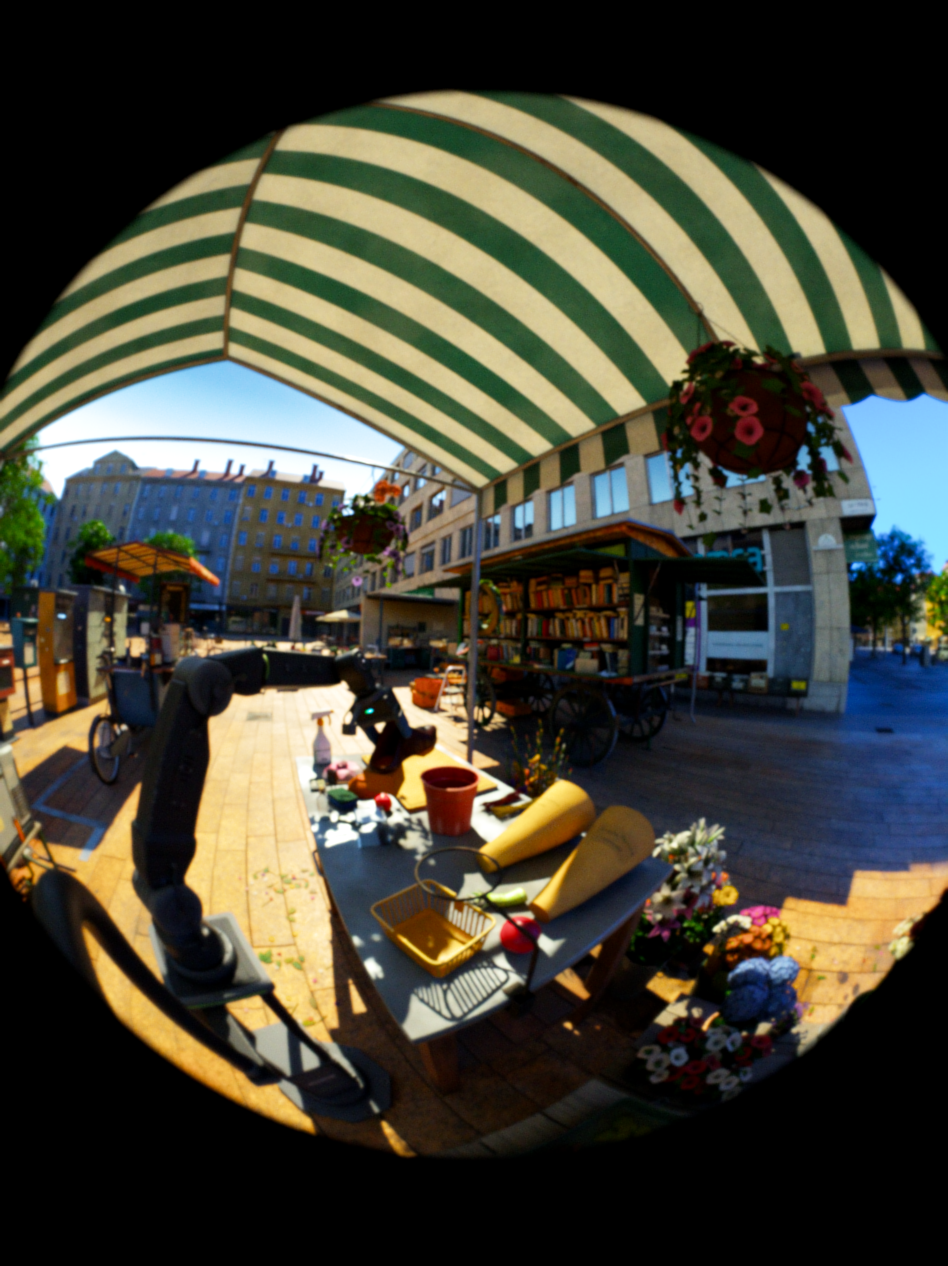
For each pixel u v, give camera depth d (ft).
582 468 3.961
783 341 1.296
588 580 11.038
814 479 1.392
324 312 2.423
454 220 1.285
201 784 0.945
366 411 4.351
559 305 2.092
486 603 16.005
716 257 0.913
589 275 1.666
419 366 3.265
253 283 1.756
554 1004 1.656
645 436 3.138
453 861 2.121
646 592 10.064
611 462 3.571
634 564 9.730
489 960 1.144
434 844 2.340
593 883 1.575
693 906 1.853
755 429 1.010
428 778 2.795
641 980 1.892
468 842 2.404
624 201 0.757
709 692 21.456
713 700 21.098
